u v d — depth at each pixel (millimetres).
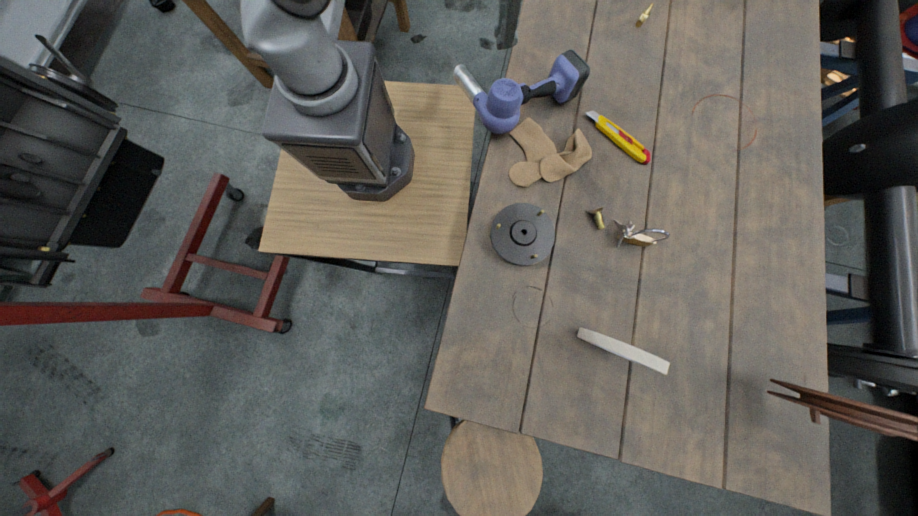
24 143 543
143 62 1558
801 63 523
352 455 1155
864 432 1162
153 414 1191
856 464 1138
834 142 659
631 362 419
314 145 352
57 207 593
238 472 1144
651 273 445
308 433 1173
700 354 420
